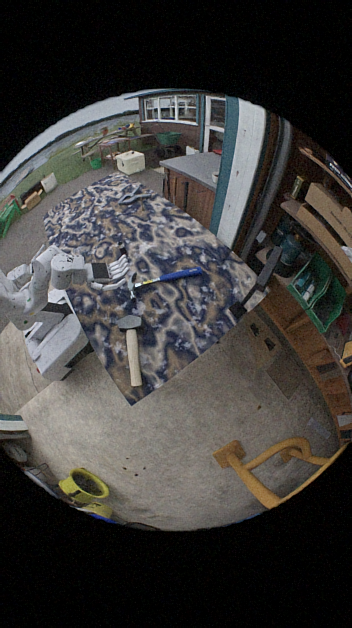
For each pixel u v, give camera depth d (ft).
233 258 2.749
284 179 2.000
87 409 4.002
